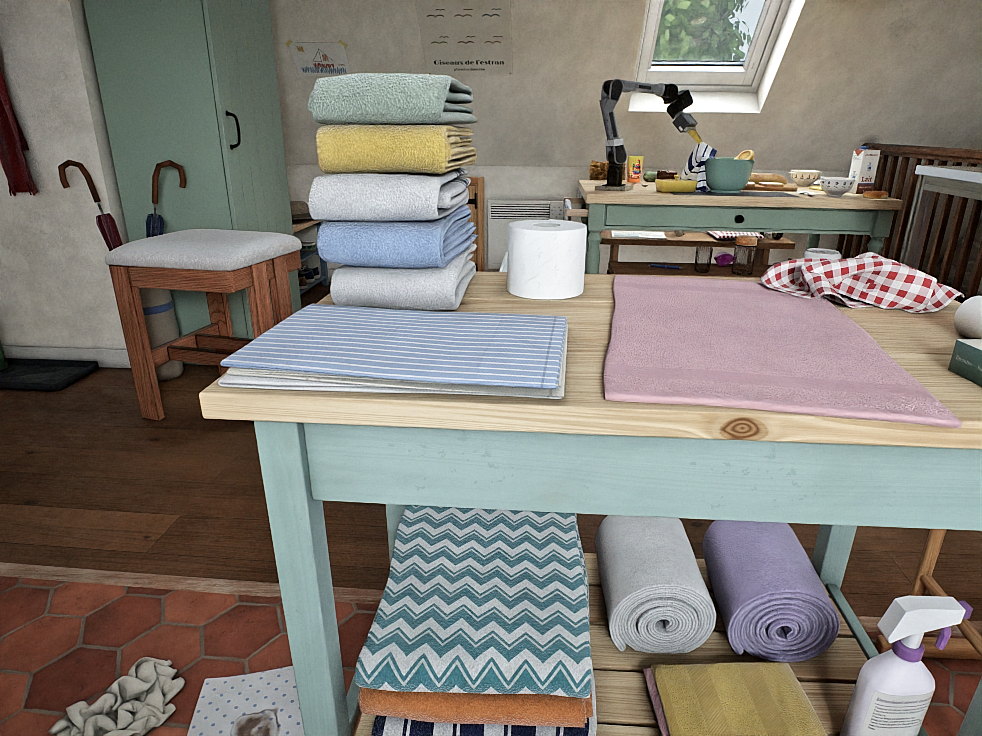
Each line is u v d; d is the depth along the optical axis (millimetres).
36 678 1213
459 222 930
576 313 834
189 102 2422
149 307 2525
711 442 604
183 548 1605
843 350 687
